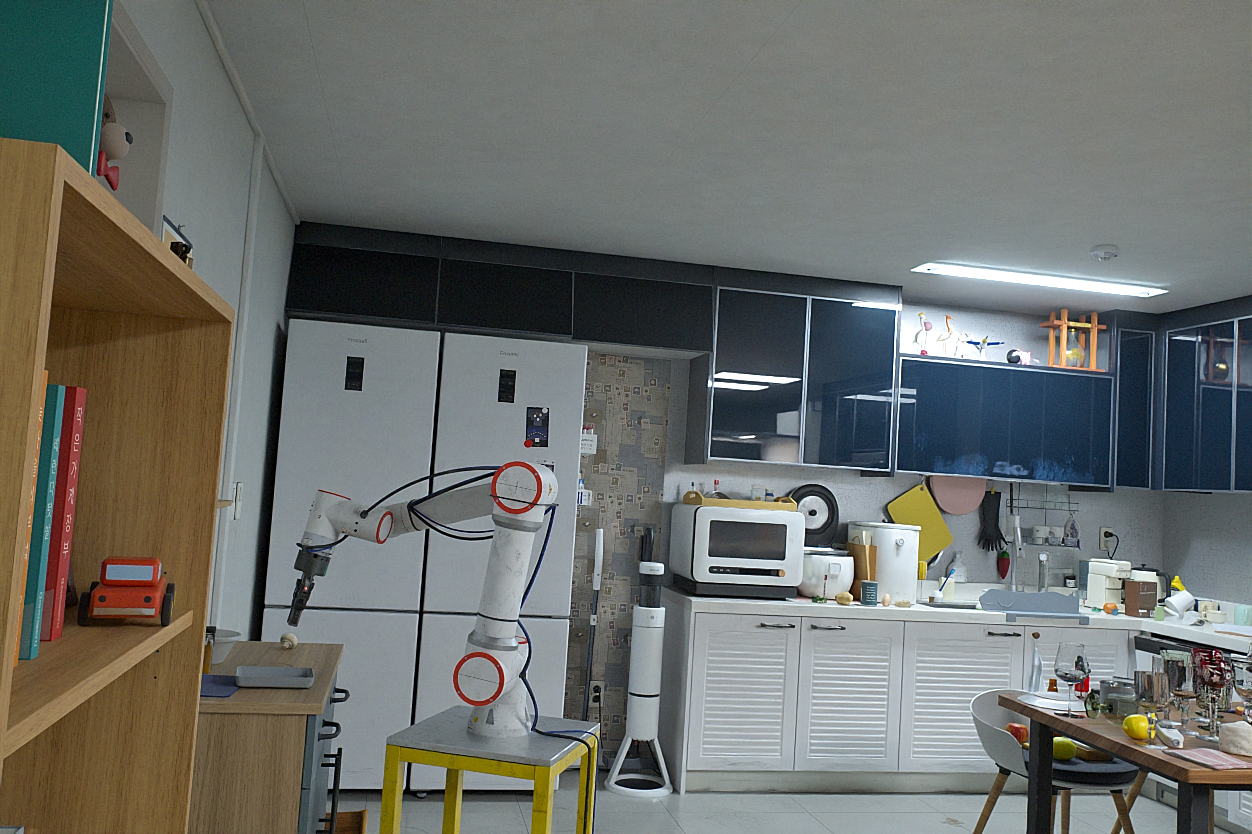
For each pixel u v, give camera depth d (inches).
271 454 169.76
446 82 110.08
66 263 38.31
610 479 198.47
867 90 104.96
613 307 185.22
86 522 49.93
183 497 50.88
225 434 125.60
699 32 94.12
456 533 165.53
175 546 50.67
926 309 213.71
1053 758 134.49
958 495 210.32
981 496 211.39
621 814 162.23
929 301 212.05
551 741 93.08
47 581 39.92
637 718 175.85
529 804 164.26
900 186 136.13
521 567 90.44
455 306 177.76
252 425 146.69
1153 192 131.87
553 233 174.38
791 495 202.08
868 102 108.10
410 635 163.21
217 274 112.90
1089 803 185.40
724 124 117.31
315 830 98.90
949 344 214.30
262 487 162.09
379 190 154.48
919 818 170.09
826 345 194.51
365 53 103.77
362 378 163.91
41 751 48.97
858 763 181.28
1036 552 215.56
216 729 85.86
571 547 169.10
